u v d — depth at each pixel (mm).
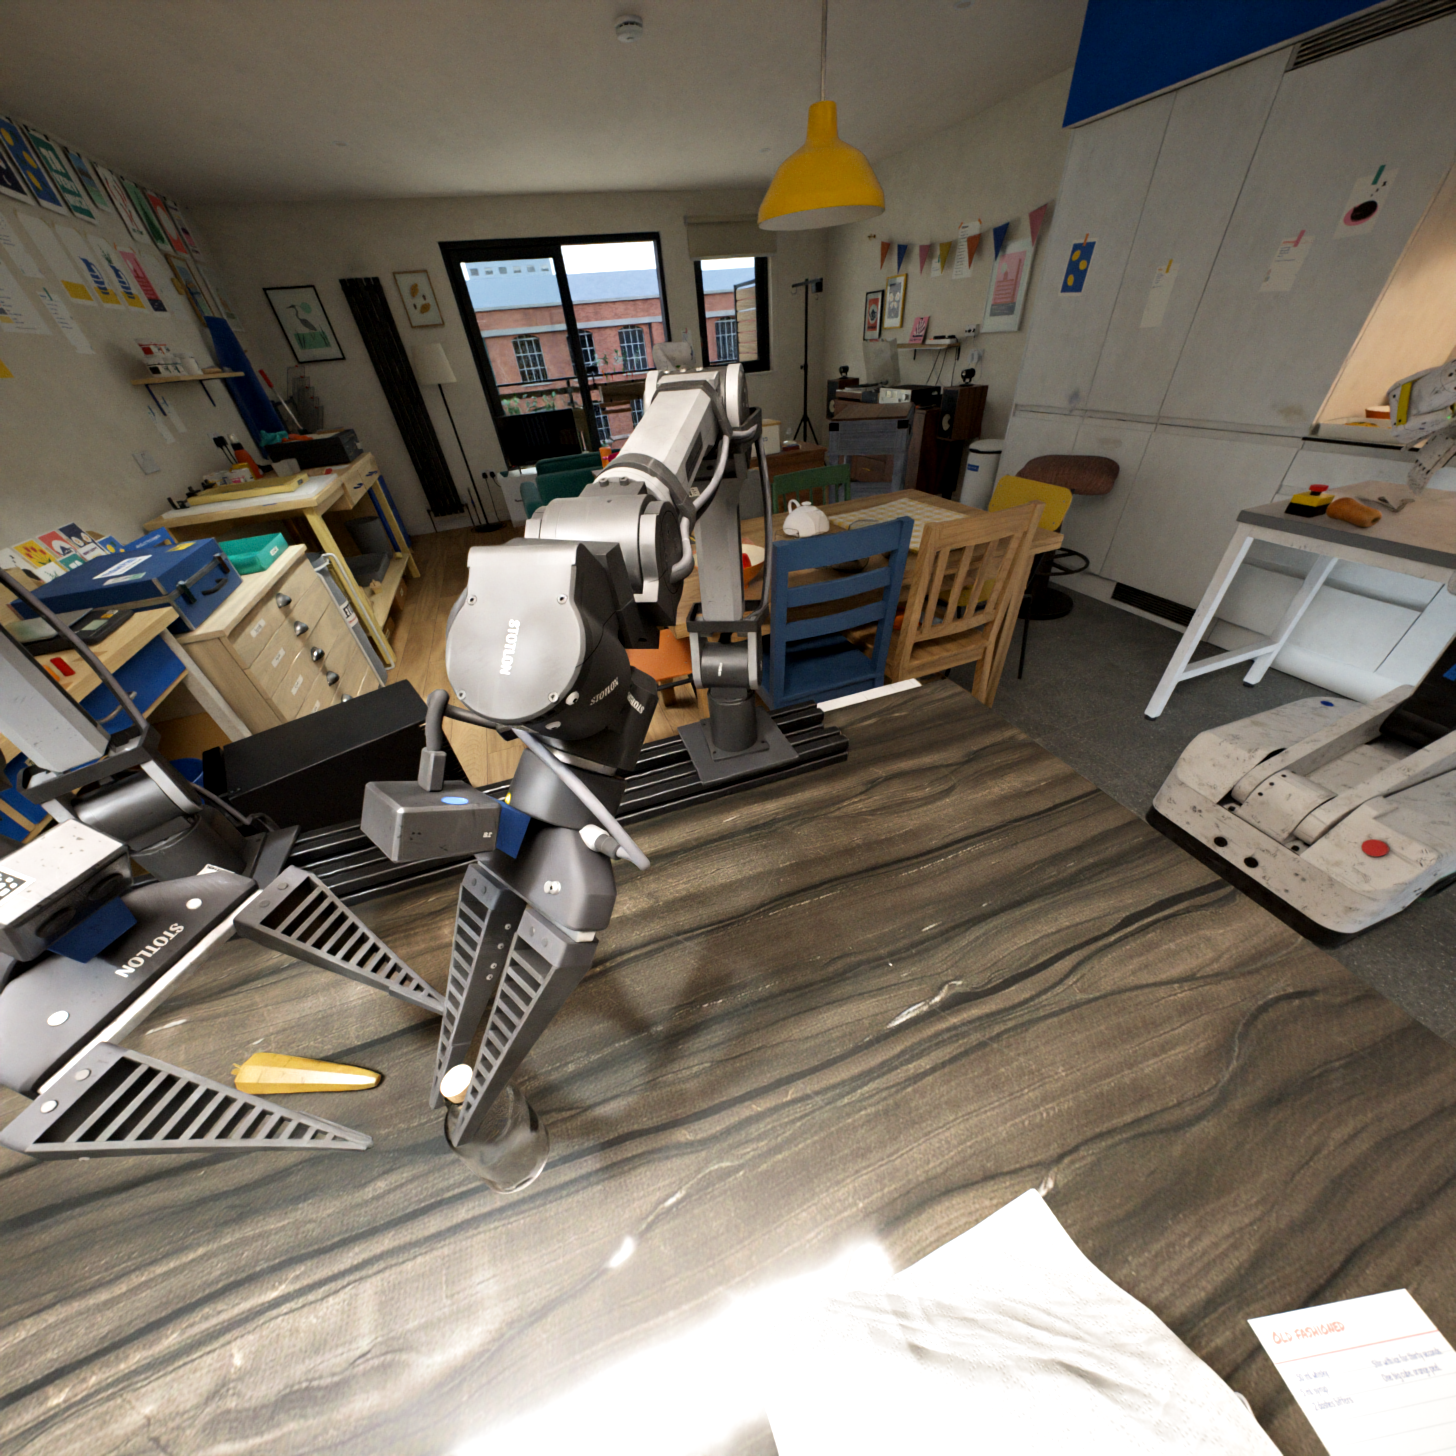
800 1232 372
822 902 583
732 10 2121
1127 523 2709
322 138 2921
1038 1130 408
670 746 772
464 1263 373
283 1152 435
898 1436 268
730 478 516
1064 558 3089
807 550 1360
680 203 4681
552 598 201
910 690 900
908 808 685
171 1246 392
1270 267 1980
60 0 1721
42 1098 213
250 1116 236
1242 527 1693
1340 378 1912
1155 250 2289
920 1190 385
